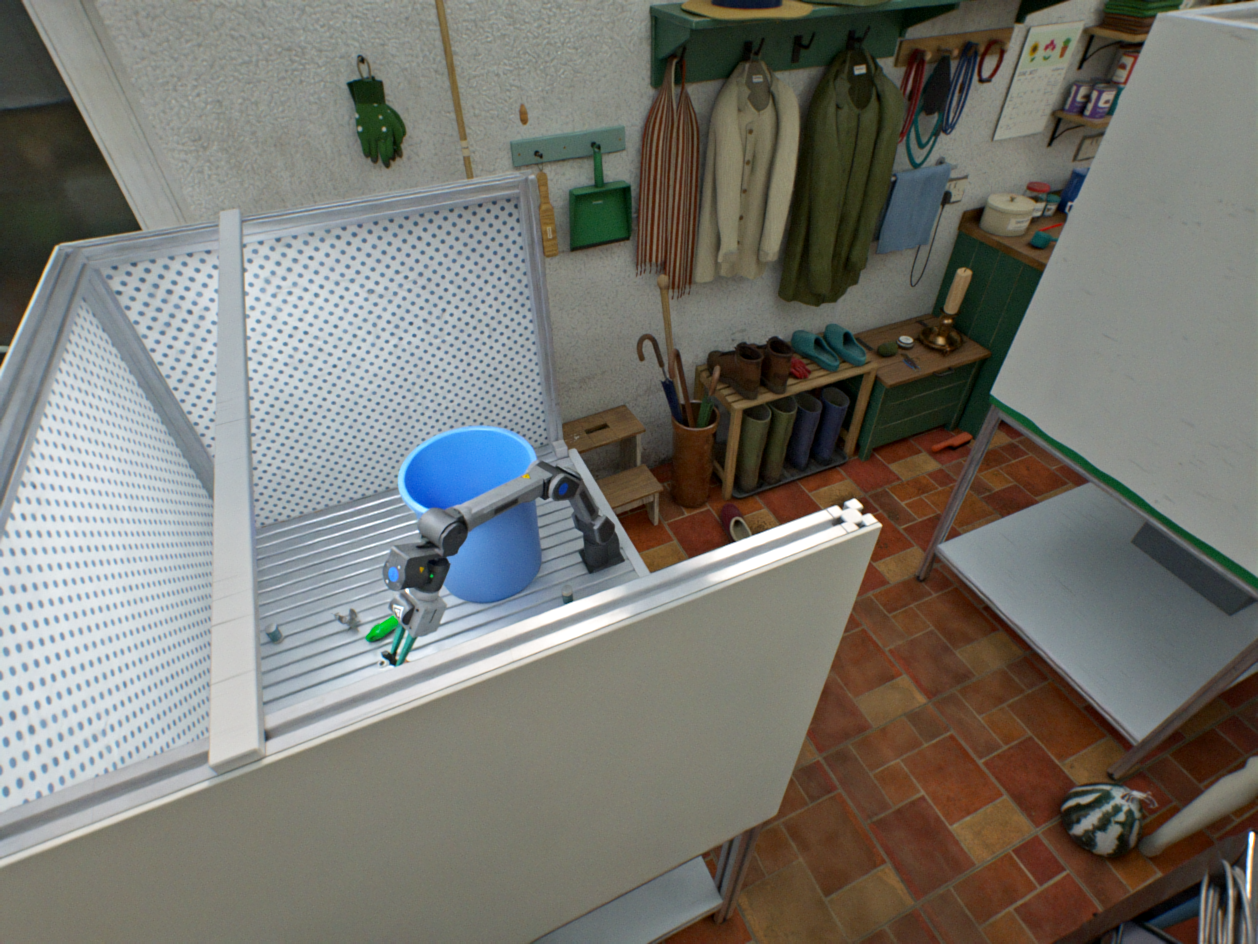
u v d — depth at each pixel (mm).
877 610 2515
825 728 2177
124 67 1605
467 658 596
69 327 1086
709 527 2837
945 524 2380
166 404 1469
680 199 2239
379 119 1742
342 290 1511
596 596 638
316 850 637
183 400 1517
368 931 807
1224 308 1401
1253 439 1418
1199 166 1369
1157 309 1523
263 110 1673
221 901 623
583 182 2130
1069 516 2549
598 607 631
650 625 632
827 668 892
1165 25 1356
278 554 1741
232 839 567
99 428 1173
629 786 863
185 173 1688
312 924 732
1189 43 1327
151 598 1166
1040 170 2956
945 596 2559
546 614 623
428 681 574
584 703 674
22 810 499
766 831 1949
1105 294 1621
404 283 1560
